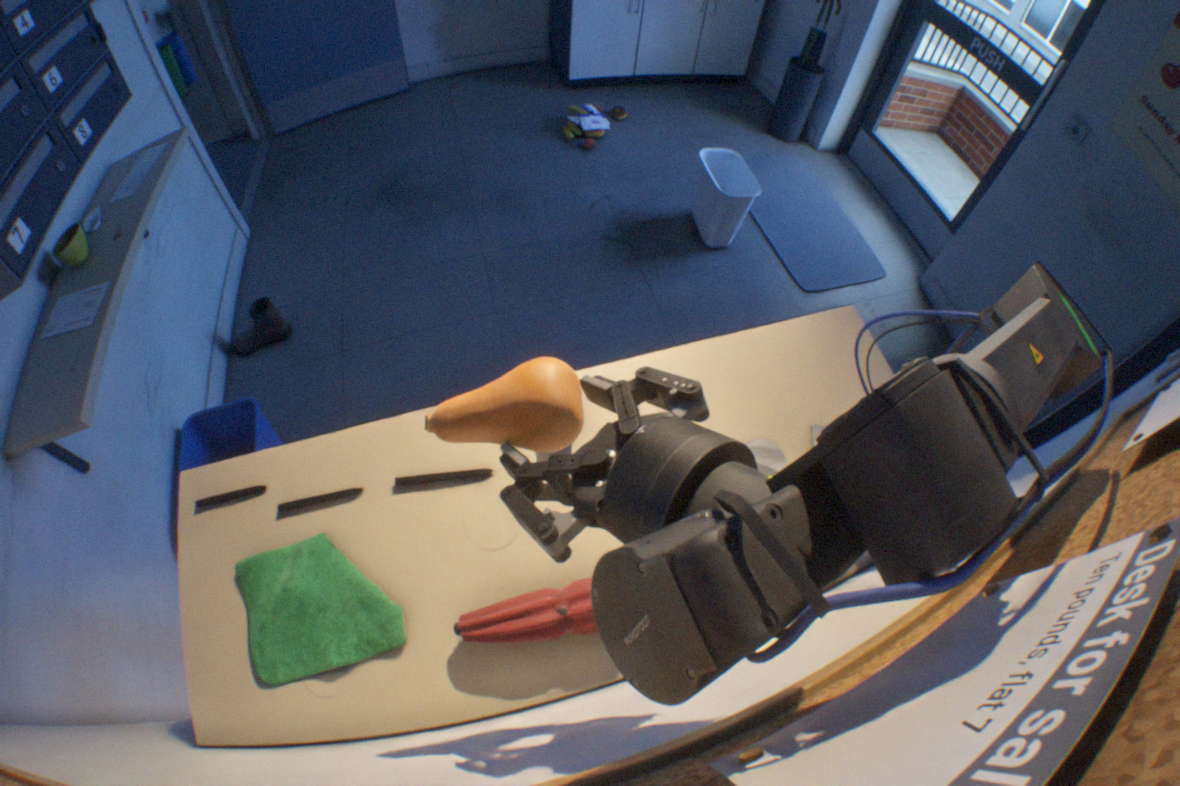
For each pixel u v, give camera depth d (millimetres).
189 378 1266
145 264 1060
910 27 1601
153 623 804
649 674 144
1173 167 577
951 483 106
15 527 452
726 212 1703
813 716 125
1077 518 168
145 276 1059
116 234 707
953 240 1662
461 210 1941
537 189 2023
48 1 313
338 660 457
